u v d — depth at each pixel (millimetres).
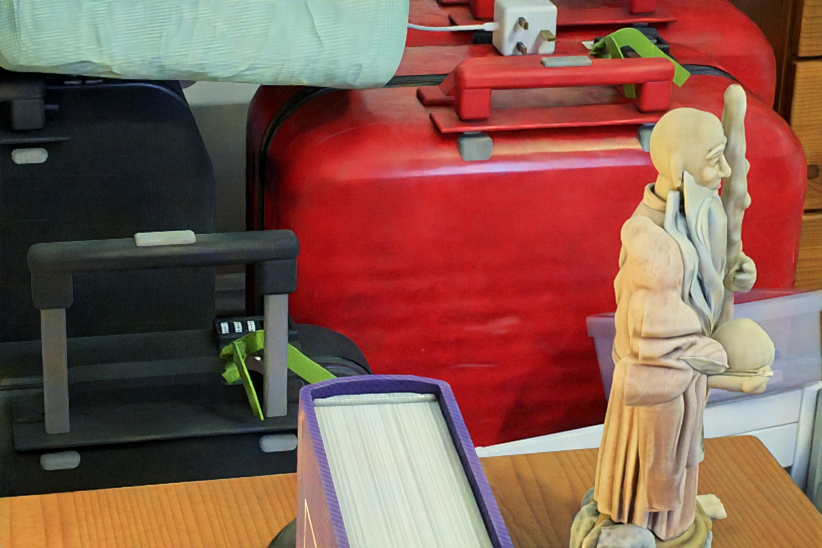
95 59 1487
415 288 1627
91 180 1548
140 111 1601
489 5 1842
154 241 1336
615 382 762
